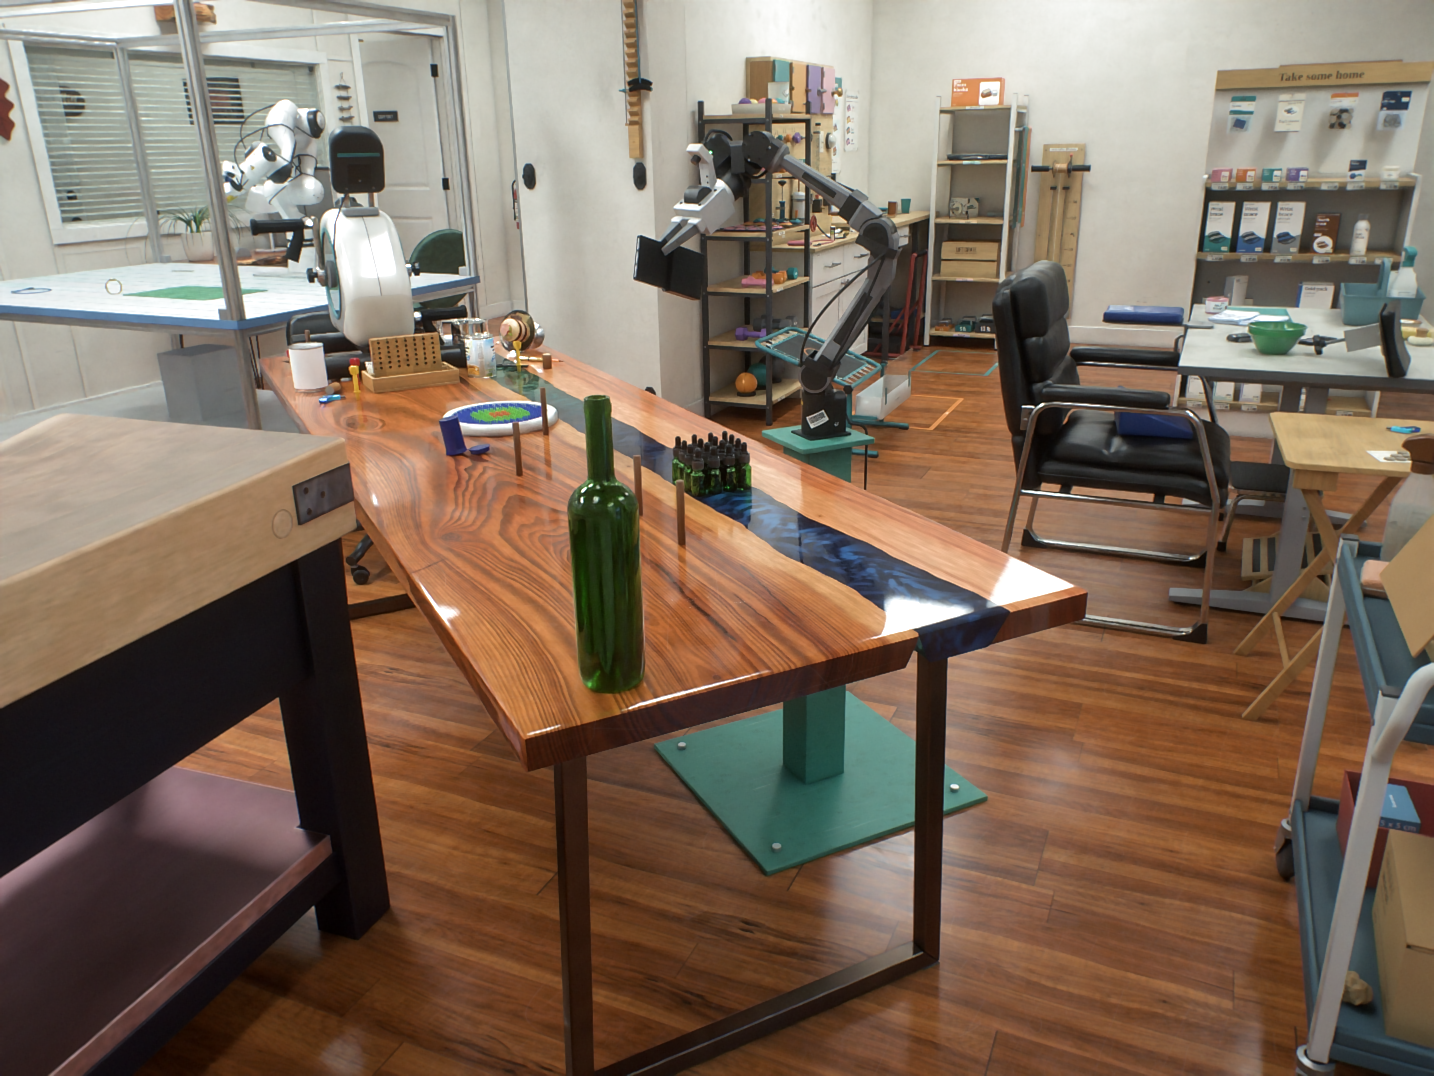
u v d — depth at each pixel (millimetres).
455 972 1881
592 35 4691
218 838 1883
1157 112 6790
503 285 8998
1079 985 1828
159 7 5831
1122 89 6827
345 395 2688
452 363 2963
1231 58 6548
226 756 2561
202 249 6016
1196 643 3037
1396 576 1535
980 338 7644
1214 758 2480
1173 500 4215
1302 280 5020
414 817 2315
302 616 1748
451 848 2211
